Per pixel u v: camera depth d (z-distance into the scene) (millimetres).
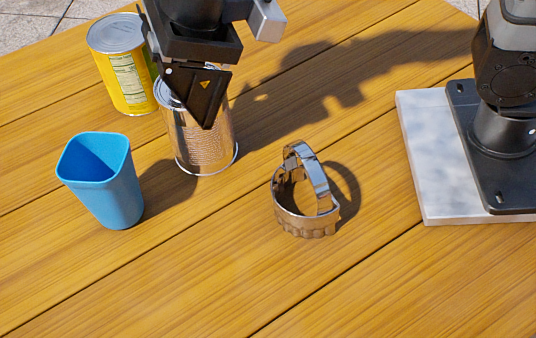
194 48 472
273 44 766
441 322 501
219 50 483
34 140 688
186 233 583
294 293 530
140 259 568
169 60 473
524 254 536
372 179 606
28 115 718
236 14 506
